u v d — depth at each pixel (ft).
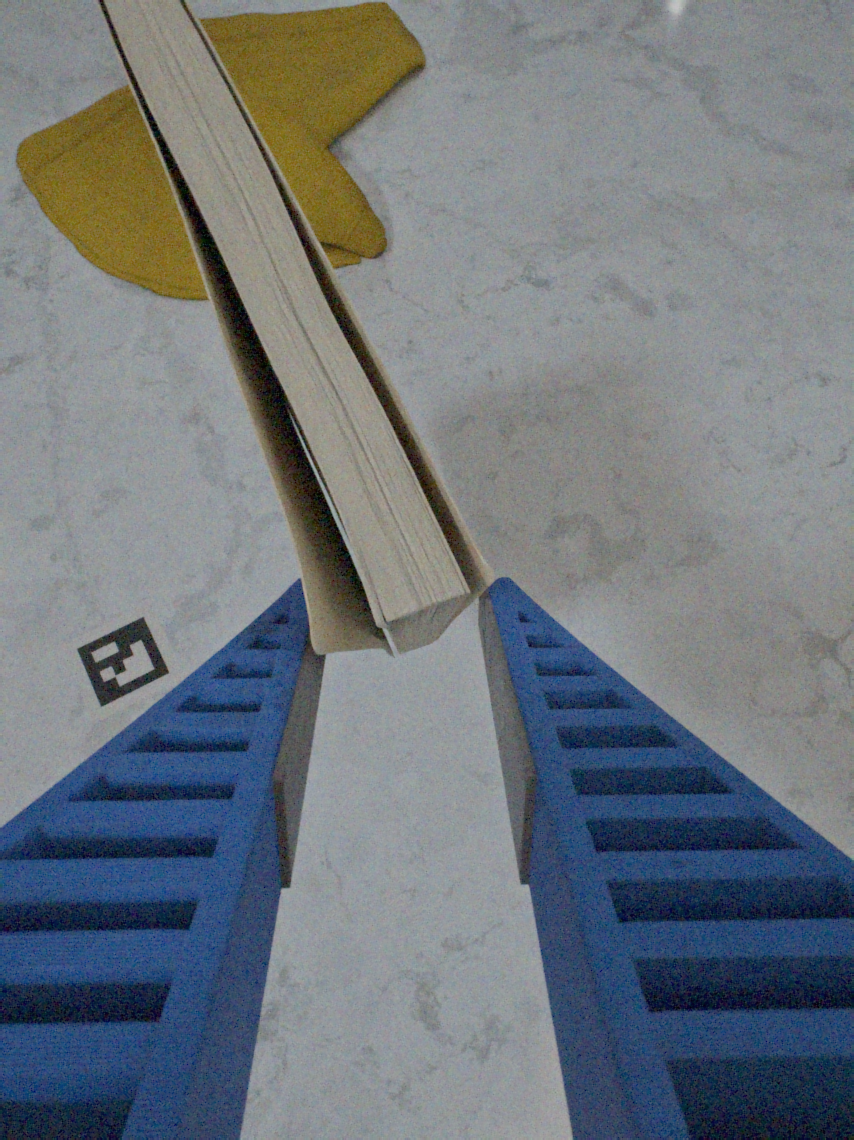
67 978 0.200
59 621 1.208
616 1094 0.174
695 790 0.284
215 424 1.367
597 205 1.597
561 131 1.696
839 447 1.339
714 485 1.308
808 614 1.206
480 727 1.133
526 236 1.560
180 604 1.219
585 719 0.309
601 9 1.887
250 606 1.217
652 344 1.439
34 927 0.229
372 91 1.690
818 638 1.189
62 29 1.863
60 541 1.268
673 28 1.853
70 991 0.201
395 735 1.128
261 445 0.364
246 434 1.357
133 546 1.263
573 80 1.771
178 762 0.280
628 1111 0.166
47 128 1.667
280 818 0.282
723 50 1.815
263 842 0.256
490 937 1.014
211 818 0.252
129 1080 0.175
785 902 0.233
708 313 1.471
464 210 1.593
